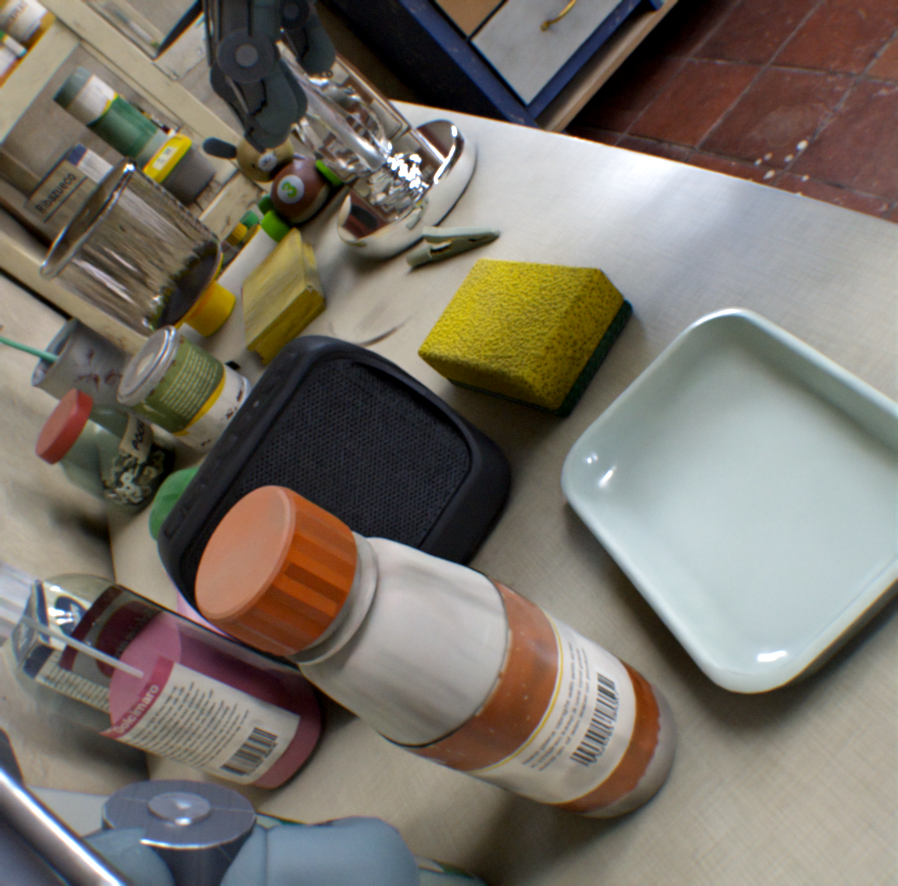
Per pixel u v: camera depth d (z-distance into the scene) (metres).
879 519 0.245
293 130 0.641
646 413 0.330
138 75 1.044
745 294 0.340
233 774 0.355
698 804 0.242
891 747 0.212
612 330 0.377
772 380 0.301
